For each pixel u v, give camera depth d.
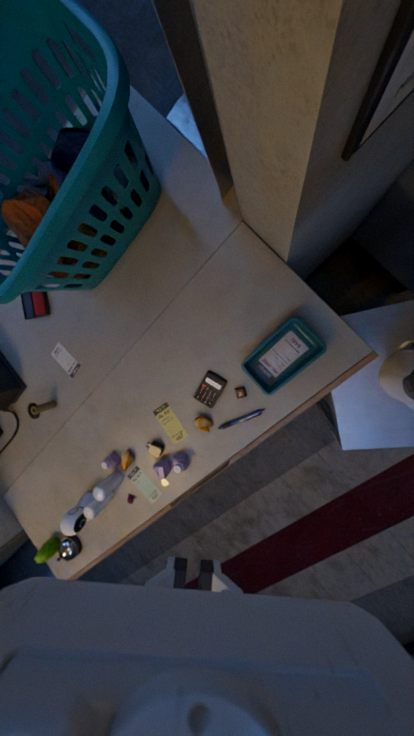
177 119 0.767
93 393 0.717
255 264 0.533
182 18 0.243
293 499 1.487
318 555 1.478
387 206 0.827
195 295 0.585
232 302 0.559
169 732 0.062
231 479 1.602
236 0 0.154
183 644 0.091
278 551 1.556
